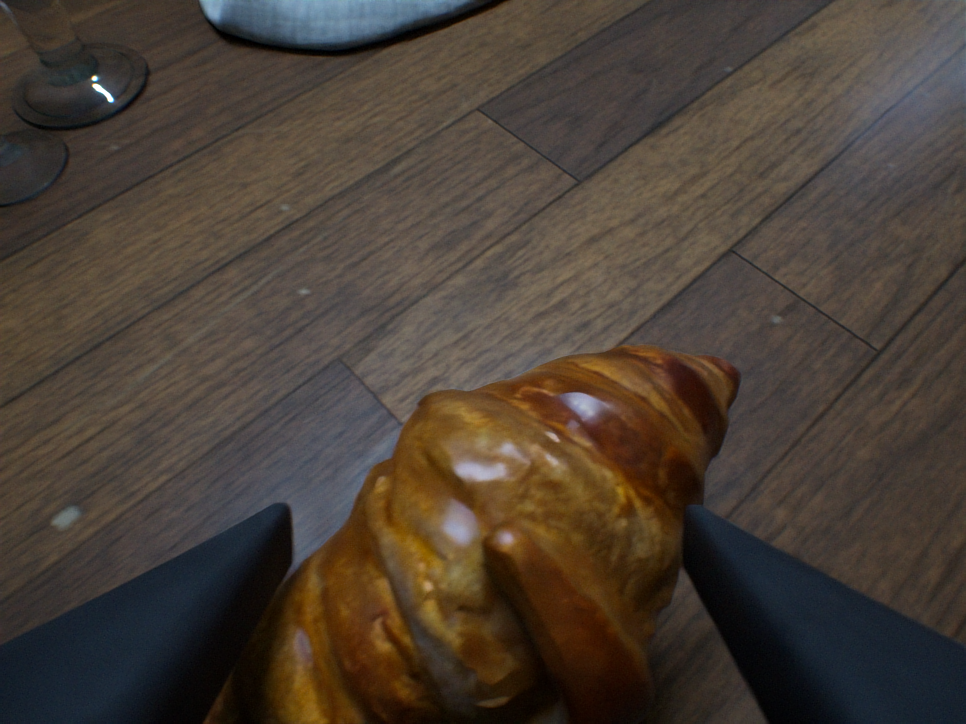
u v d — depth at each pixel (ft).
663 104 1.331
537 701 0.408
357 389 1.014
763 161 1.244
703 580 0.411
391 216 1.192
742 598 0.351
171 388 1.021
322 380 1.023
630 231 1.163
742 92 1.345
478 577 0.383
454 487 0.410
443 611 0.388
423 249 1.152
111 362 1.047
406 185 1.230
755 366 1.020
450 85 1.374
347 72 1.403
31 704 0.250
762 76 1.370
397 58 1.423
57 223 1.201
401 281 1.117
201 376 1.031
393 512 0.428
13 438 0.983
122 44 1.471
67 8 1.548
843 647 0.290
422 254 1.146
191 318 1.087
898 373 1.009
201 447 0.970
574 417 0.455
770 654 0.313
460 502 0.407
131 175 1.259
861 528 0.890
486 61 1.412
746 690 0.793
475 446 0.420
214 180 1.248
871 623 0.308
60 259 1.157
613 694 0.374
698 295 1.090
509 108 1.334
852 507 0.905
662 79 1.370
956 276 1.100
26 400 1.015
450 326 1.069
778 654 0.306
